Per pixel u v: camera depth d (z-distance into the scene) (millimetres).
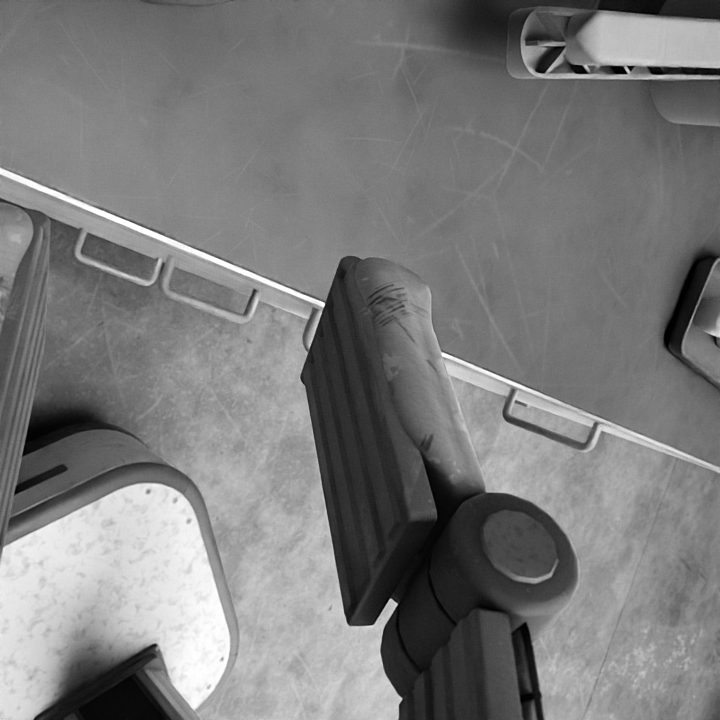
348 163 405
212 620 1223
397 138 420
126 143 335
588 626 2412
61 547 1048
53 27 308
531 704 76
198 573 1188
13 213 101
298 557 1652
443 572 87
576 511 2237
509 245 490
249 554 1573
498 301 495
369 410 99
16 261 97
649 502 2470
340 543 105
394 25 403
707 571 2820
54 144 317
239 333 1450
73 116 319
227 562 1545
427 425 96
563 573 86
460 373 1241
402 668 97
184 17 338
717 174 615
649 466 2424
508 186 478
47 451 1165
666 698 2843
